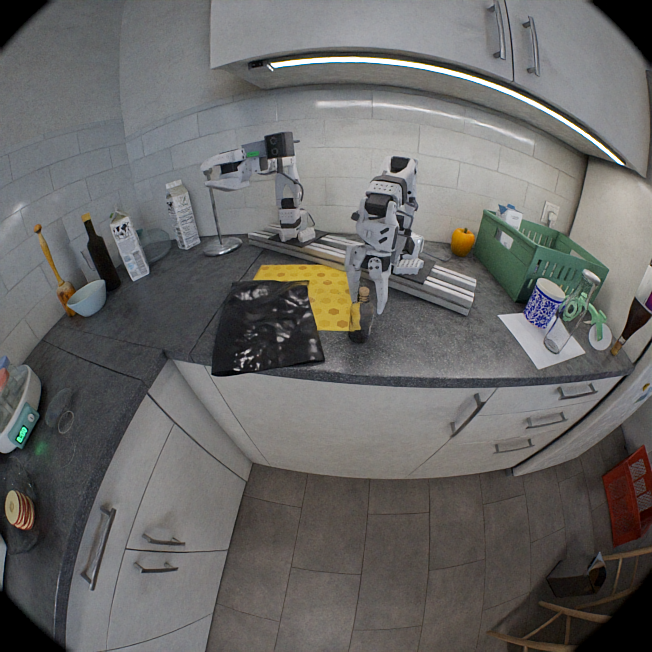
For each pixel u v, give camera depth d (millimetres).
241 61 261
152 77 435
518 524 602
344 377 369
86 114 359
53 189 369
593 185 376
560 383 322
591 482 559
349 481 955
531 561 405
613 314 376
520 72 168
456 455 632
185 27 302
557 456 599
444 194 670
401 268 493
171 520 374
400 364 371
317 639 336
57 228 435
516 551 491
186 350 403
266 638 326
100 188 577
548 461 636
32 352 372
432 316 461
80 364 360
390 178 319
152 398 397
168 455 422
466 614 315
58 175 367
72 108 283
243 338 414
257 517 813
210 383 494
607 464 573
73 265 539
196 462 530
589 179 387
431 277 505
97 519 182
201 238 882
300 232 668
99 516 190
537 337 394
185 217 732
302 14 182
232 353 384
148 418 376
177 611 225
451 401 417
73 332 445
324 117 570
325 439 602
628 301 305
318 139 621
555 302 360
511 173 551
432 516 770
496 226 556
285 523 799
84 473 192
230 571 588
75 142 376
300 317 464
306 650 283
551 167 473
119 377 345
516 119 417
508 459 691
